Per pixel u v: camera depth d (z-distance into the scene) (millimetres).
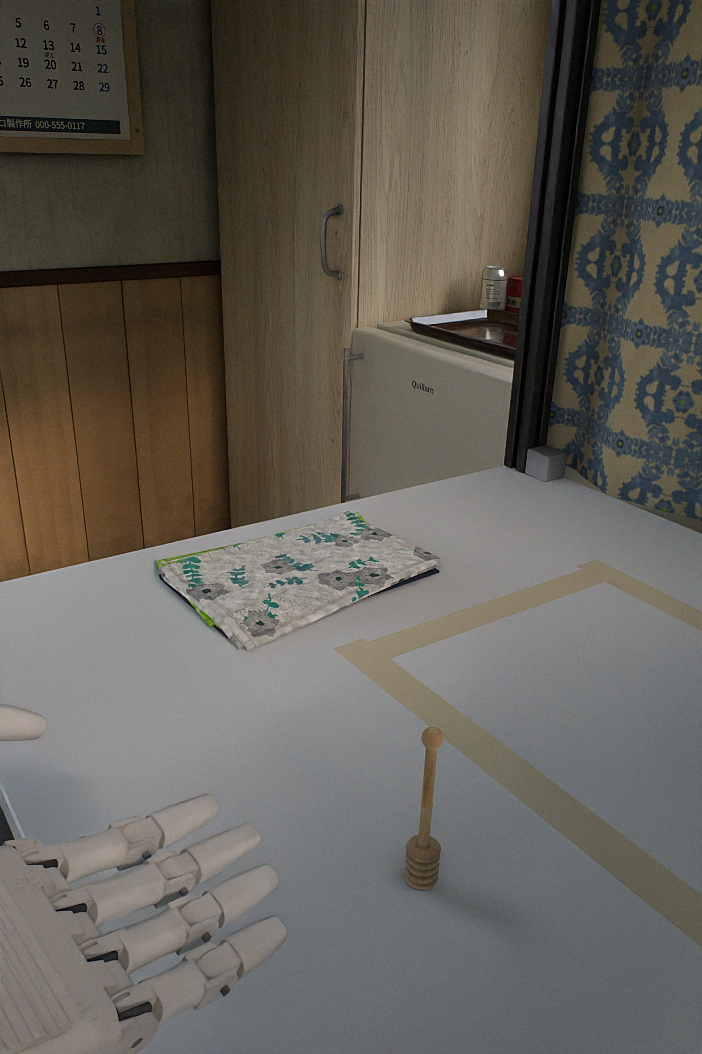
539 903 495
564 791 582
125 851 318
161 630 763
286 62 1732
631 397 1034
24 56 1767
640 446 1043
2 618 776
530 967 456
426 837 492
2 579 2160
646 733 644
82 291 2021
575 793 581
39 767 592
